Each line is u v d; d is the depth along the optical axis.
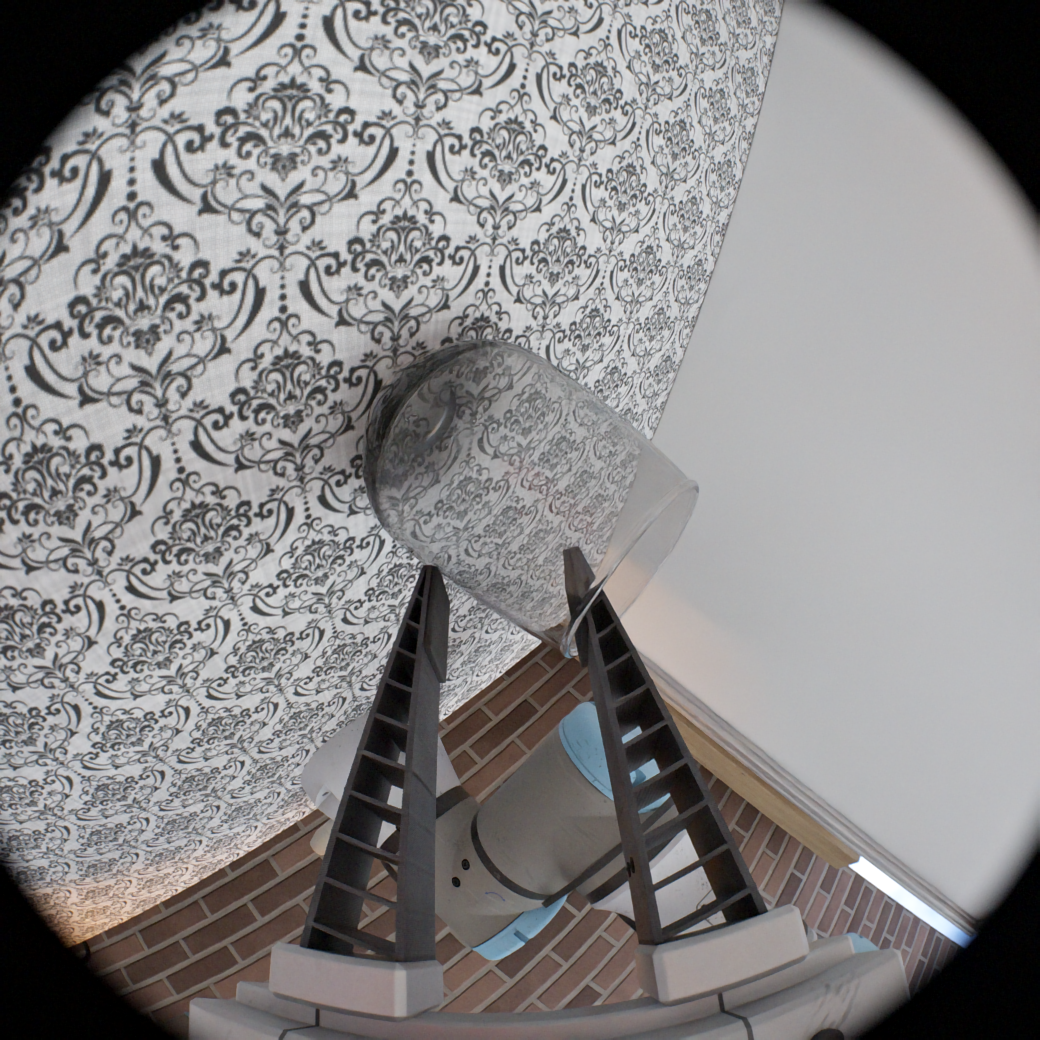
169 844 0.195
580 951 0.658
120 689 0.125
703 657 0.459
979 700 0.225
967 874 0.227
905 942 0.540
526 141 0.121
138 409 0.089
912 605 0.266
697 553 0.416
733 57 0.138
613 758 0.085
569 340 0.219
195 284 0.083
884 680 0.302
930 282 0.173
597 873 0.195
